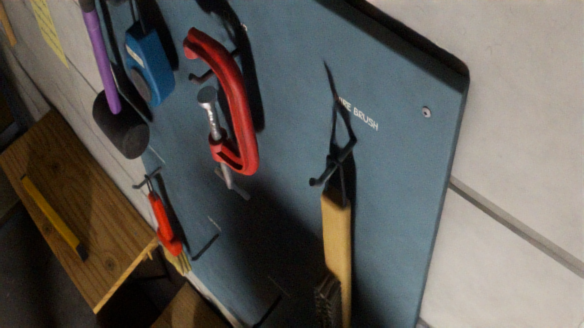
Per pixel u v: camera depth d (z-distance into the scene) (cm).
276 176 57.6
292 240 63.4
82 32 89.2
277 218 63.1
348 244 47.7
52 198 125.2
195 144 69.8
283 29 43.7
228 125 59.6
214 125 53.4
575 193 34.3
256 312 91.1
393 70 37.5
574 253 36.9
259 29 46.0
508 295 44.2
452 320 52.0
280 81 47.7
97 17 64.9
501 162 37.3
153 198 86.3
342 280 51.3
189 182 79.7
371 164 44.6
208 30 52.3
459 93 34.6
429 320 55.0
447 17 34.5
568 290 39.1
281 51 45.4
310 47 42.4
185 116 67.4
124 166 113.9
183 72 61.2
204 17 51.6
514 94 33.9
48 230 119.1
